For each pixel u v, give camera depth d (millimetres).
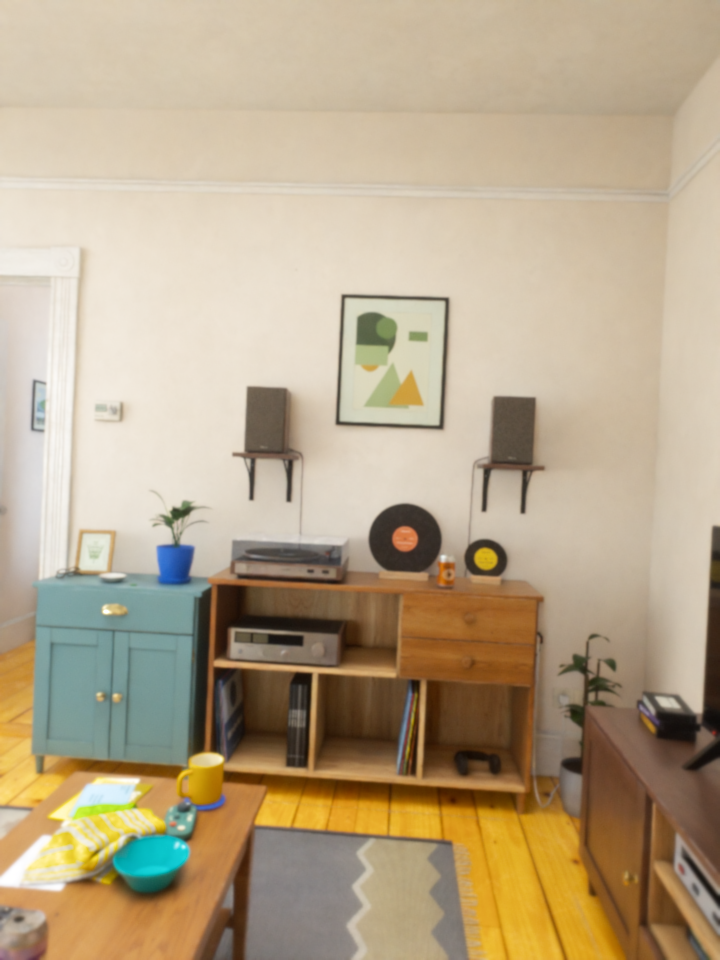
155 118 3083
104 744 2732
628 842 1733
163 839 1417
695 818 1463
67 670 2746
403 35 2489
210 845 1487
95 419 3092
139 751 2723
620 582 2976
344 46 2570
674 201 2888
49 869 1357
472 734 2993
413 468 3027
